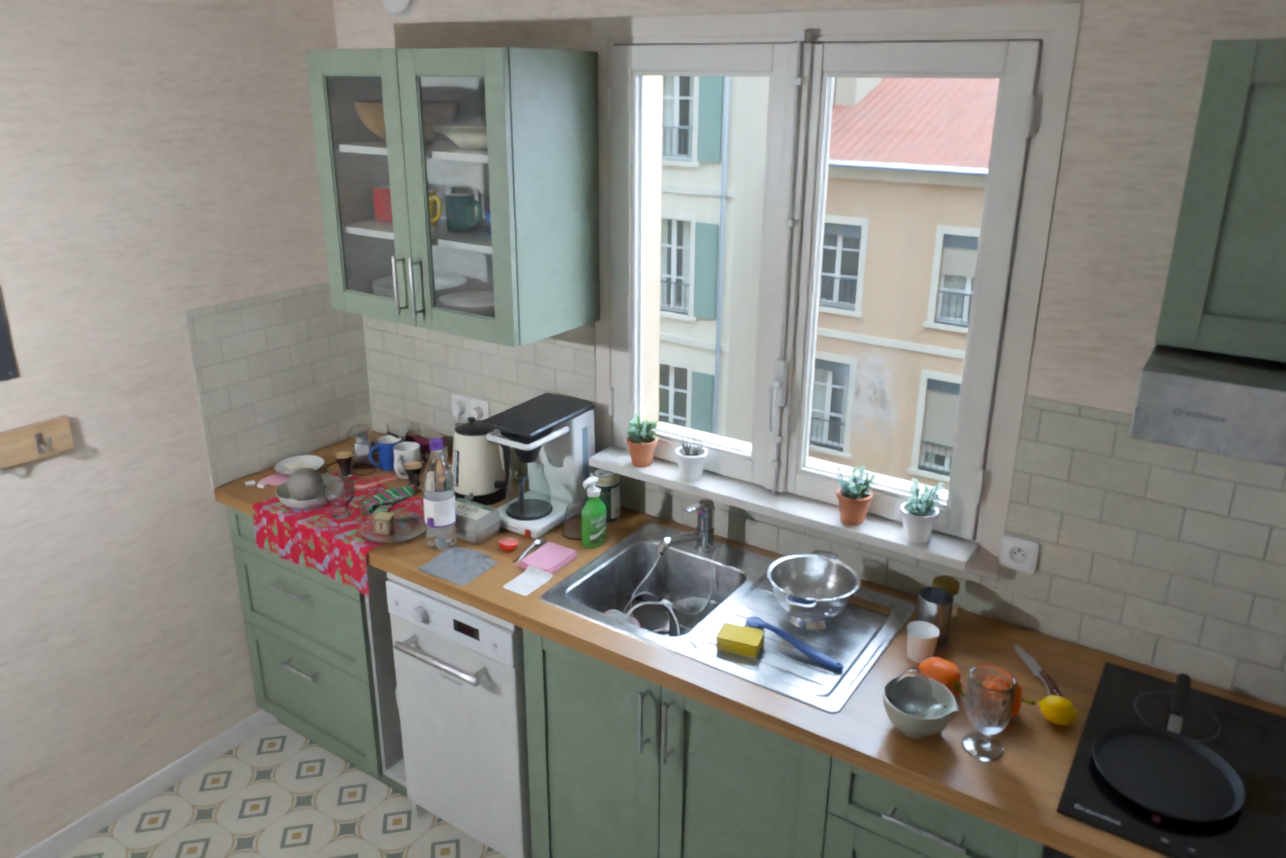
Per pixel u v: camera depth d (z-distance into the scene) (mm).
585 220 2455
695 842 2110
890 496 2242
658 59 2275
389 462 2940
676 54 2245
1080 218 1860
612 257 2525
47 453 2382
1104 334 1892
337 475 2916
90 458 2495
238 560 2902
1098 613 2043
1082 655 2043
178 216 2574
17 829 2516
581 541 2521
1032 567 2087
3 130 2186
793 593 2220
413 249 2421
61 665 2533
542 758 2324
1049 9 1789
